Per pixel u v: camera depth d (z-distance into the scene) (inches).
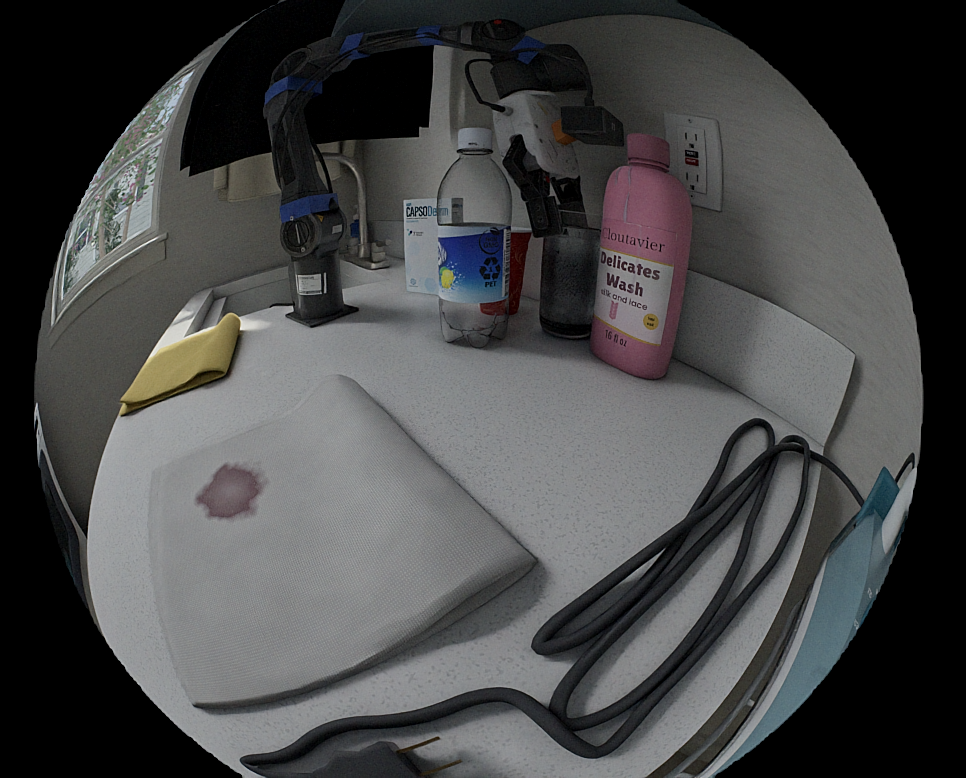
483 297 12.71
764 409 10.27
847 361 6.38
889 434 4.41
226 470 7.23
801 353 8.36
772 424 9.42
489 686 3.88
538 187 11.52
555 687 3.80
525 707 3.24
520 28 8.10
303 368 12.49
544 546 6.25
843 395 6.81
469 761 2.64
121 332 25.51
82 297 16.45
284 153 11.98
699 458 8.21
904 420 3.10
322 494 6.91
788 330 8.66
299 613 4.53
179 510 5.78
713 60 4.88
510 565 5.39
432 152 24.52
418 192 28.36
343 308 18.12
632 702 3.15
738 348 10.87
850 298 5.79
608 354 12.70
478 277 12.27
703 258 11.49
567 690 3.55
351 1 6.95
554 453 8.59
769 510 6.25
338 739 2.68
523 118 10.27
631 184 9.22
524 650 4.43
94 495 5.03
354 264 32.13
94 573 2.59
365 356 13.30
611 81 10.36
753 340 10.17
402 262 31.38
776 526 5.76
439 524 5.83
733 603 4.28
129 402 9.24
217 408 10.01
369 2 5.74
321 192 14.87
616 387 11.44
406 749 2.52
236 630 3.82
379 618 4.57
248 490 6.81
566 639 4.27
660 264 9.75
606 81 10.57
